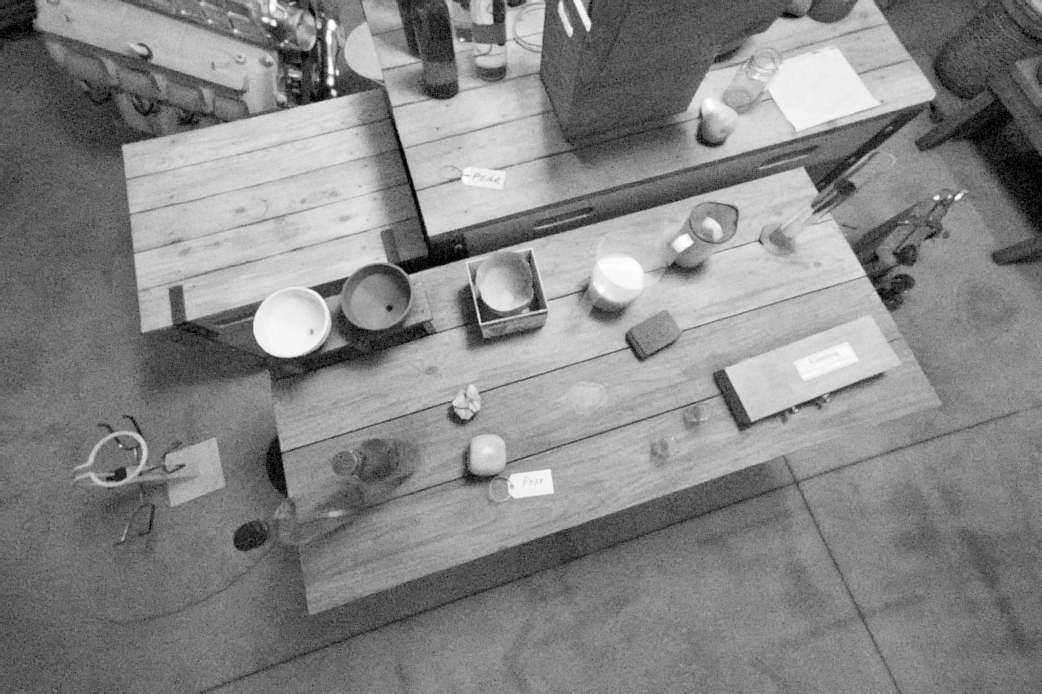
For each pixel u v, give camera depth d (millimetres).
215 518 1487
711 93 926
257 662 1378
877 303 869
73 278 1714
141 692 1356
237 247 1141
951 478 1555
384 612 1418
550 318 852
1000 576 1476
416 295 774
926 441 1588
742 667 1392
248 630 1401
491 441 725
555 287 869
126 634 1396
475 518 754
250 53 1398
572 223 963
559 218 945
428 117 901
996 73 1780
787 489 1537
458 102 912
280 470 1349
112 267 1729
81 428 1562
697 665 1392
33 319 1668
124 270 1726
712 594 1445
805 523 1508
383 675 1372
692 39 628
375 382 814
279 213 1169
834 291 875
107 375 1614
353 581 725
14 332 1653
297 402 803
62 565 1446
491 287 807
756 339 846
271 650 1387
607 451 786
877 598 1451
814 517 1513
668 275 880
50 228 1770
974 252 1791
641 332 813
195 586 1433
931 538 1502
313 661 1380
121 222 1782
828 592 1453
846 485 1543
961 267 1773
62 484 1512
